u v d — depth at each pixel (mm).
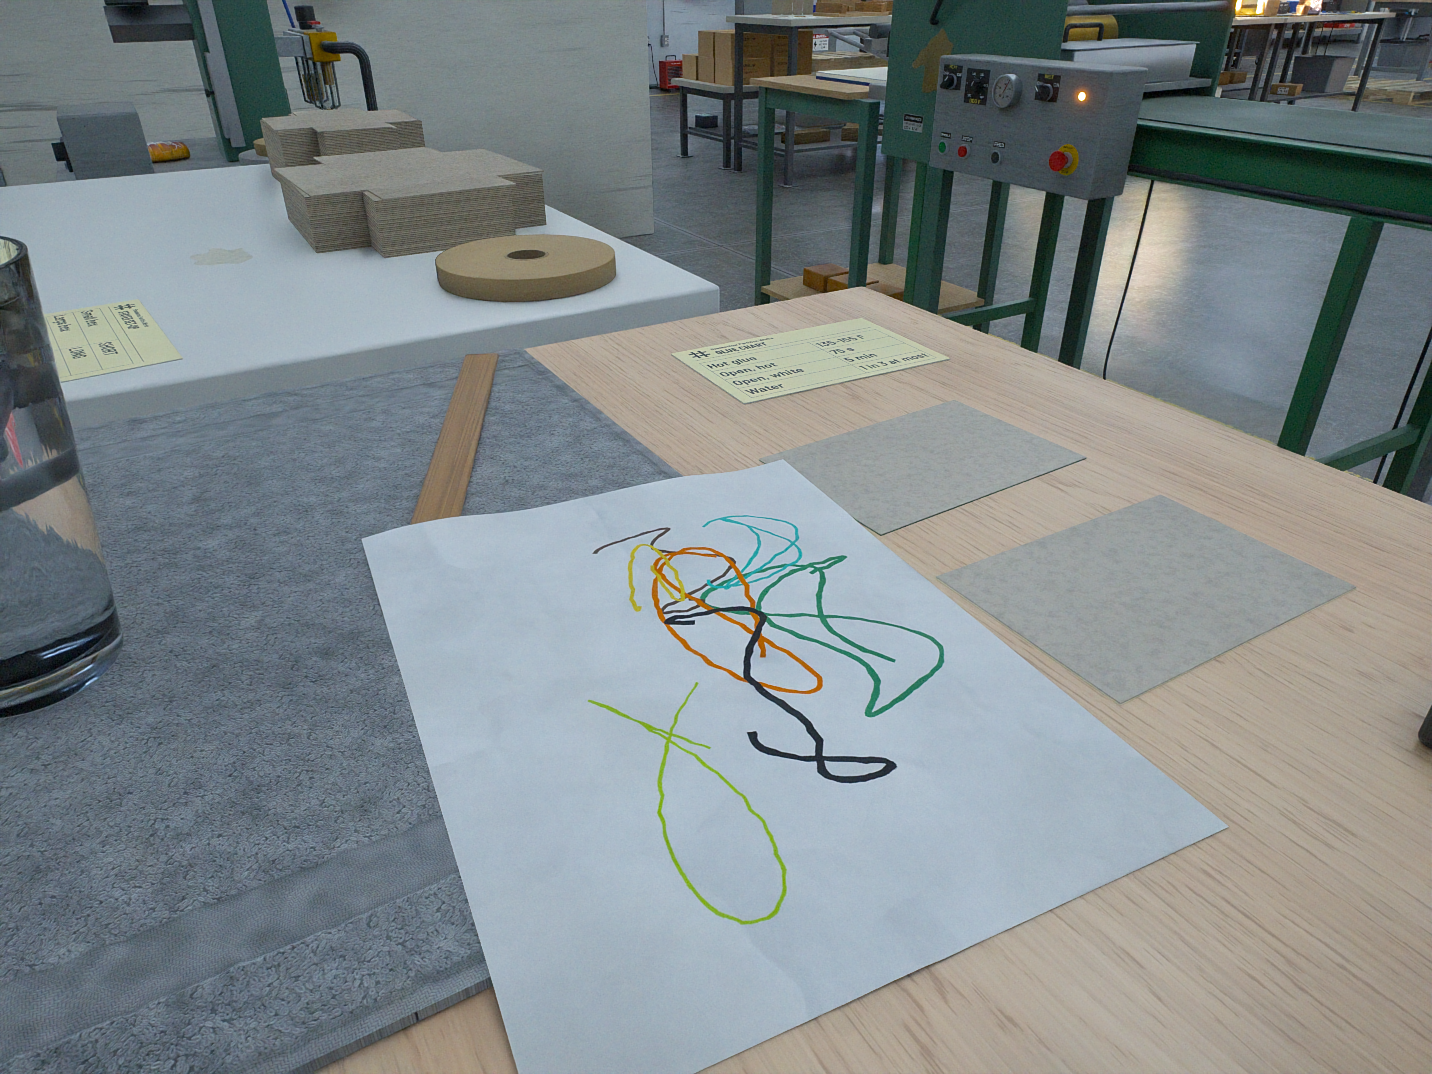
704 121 6576
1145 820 293
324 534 439
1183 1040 233
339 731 325
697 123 6636
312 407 569
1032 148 2027
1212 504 467
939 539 440
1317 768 312
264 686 345
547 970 246
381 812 293
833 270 3220
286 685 346
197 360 767
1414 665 358
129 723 329
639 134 4536
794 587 397
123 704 337
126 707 336
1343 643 370
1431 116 8369
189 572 412
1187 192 5591
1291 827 291
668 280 958
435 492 465
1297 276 4052
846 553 428
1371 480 2435
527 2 4039
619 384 608
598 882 269
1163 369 3120
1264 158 1774
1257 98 7907
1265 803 299
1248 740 324
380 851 280
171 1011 237
